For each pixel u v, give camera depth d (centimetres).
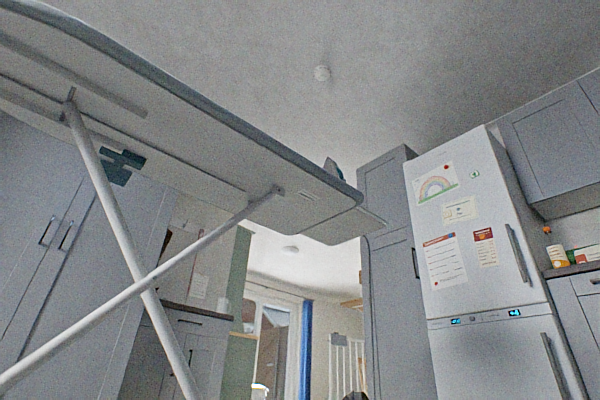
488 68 224.3
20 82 66.1
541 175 198.4
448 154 212.5
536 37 204.6
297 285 647.1
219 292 304.7
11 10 54.0
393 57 220.3
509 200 171.7
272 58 224.4
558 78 228.9
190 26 206.9
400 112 261.0
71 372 166.8
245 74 236.1
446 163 210.8
